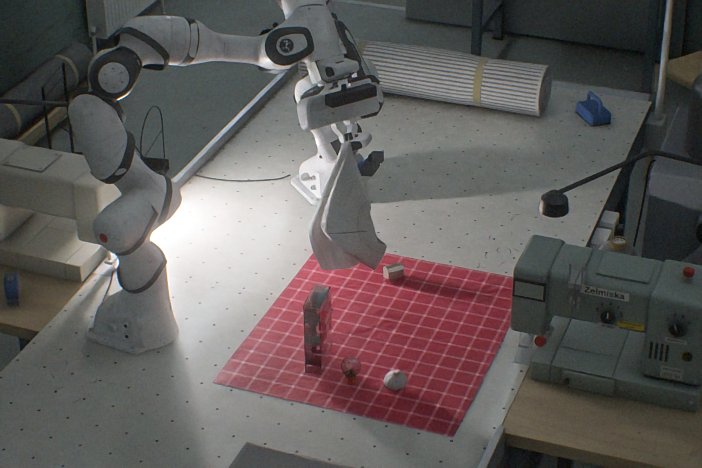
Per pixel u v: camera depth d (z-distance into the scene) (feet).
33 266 12.221
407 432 10.386
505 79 14.572
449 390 10.806
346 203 11.129
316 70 10.809
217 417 10.541
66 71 20.546
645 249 13.741
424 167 13.827
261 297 11.908
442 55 14.863
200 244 12.632
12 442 10.281
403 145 14.219
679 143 13.814
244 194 13.392
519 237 12.709
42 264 12.170
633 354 10.908
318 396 10.751
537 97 14.491
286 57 10.711
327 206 11.187
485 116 14.763
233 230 12.834
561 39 22.934
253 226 12.892
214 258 12.432
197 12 24.114
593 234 12.896
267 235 12.758
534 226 12.870
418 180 13.606
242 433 10.381
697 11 22.079
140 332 11.175
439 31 23.349
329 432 10.390
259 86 21.585
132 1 22.689
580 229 12.822
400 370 11.027
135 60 10.437
